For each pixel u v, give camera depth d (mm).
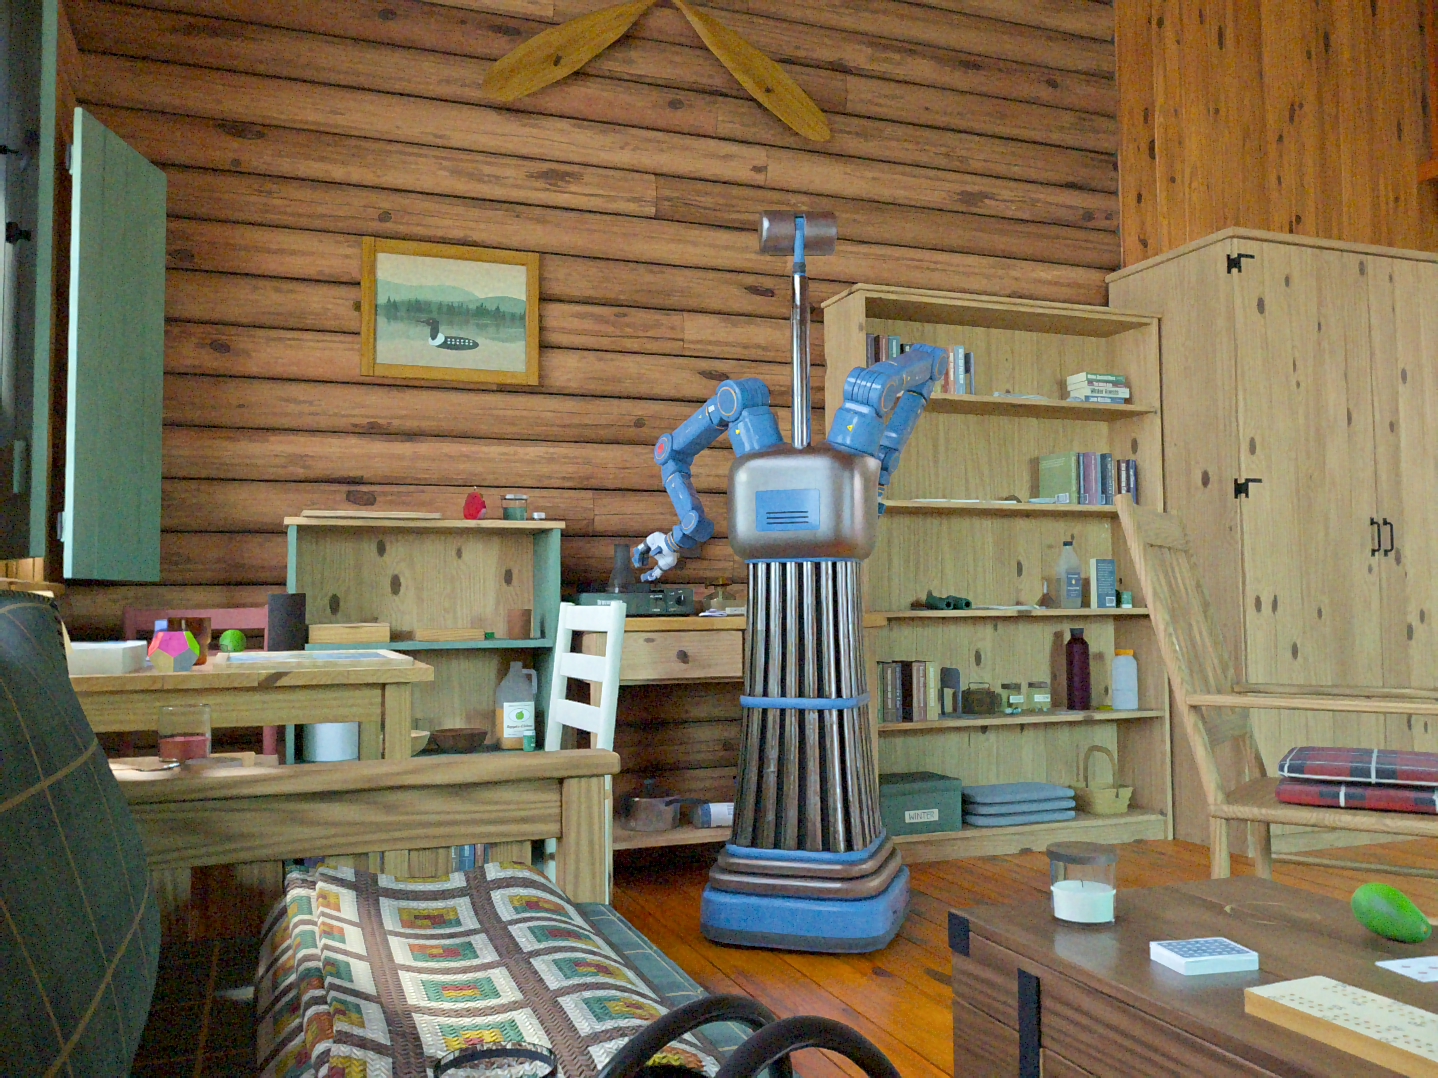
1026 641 4286
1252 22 4891
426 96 3703
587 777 1656
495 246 3755
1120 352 4410
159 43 3421
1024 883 3526
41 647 1199
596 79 3894
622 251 3887
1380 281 4174
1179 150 4717
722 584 3782
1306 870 3665
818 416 4105
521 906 1397
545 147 3814
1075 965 1290
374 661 2191
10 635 1110
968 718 3941
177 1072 1036
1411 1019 1055
